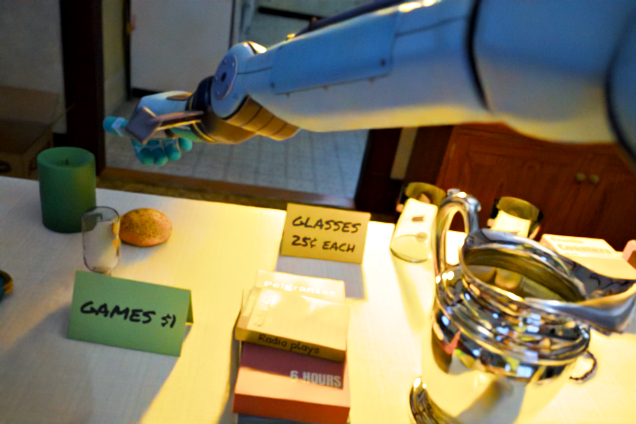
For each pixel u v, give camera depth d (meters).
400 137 2.381
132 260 0.694
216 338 0.594
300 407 0.472
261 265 0.732
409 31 0.297
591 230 2.135
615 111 0.198
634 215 2.110
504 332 0.432
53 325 0.570
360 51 0.326
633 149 0.190
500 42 0.242
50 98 2.162
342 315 0.556
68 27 2.074
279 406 0.472
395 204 2.526
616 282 0.452
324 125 0.400
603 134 0.244
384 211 2.542
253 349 0.515
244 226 0.815
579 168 1.995
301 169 2.854
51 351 0.538
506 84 0.247
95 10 2.096
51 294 0.612
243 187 2.553
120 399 0.502
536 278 0.533
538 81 0.231
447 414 0.496
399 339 0.644
